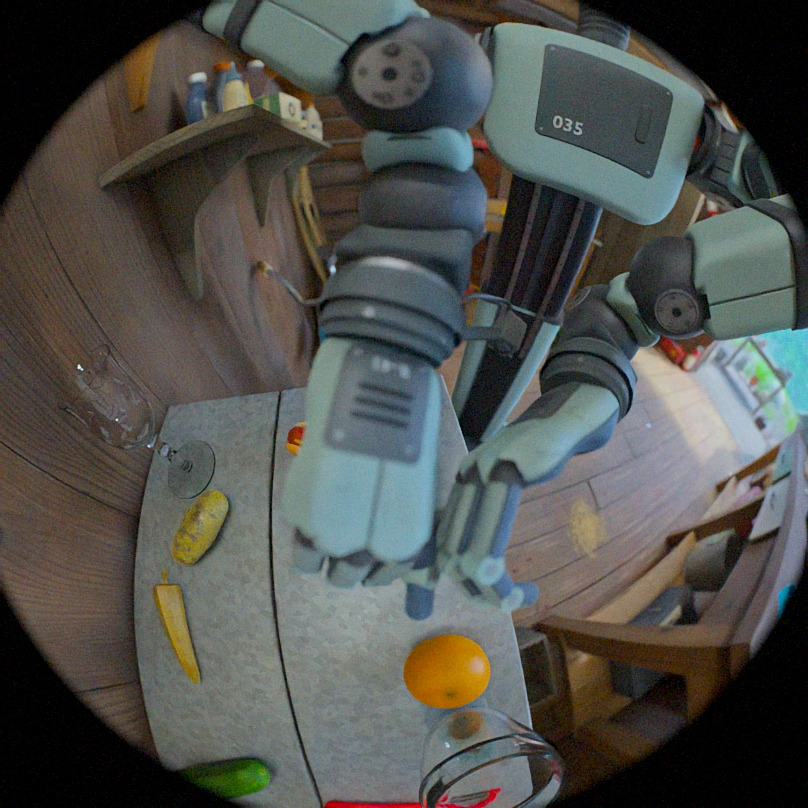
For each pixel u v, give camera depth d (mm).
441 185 85
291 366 1116
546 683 444
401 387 91
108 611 92
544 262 415
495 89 131
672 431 1269
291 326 1152
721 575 308
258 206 639
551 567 850
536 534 954
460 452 290
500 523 83
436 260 91
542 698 374
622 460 1157
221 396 501
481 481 103
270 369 843
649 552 794
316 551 77
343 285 86
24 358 64
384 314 84
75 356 133
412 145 72
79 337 137
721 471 995
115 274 180
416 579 95
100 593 95
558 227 349
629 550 830
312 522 71
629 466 1129
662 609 401
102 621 77
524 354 594
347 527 74
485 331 146
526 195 331
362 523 75
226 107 180
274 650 146
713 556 399
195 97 136
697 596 416
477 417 864
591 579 781
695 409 1409
